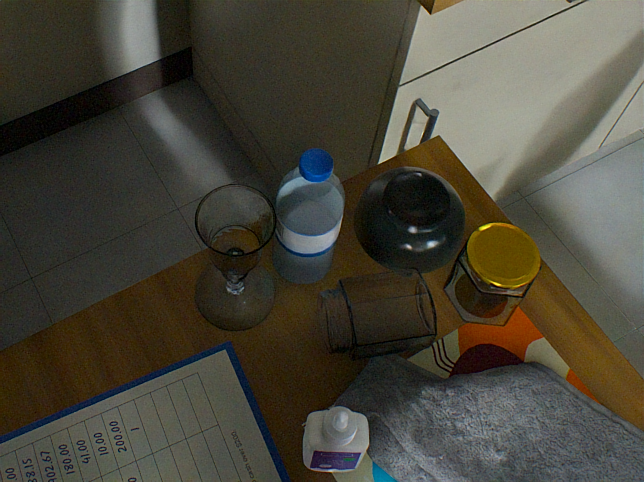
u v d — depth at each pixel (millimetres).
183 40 1913
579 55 1371
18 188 1864
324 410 892
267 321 940
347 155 1399
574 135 1659
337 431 777
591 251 1796
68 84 1835
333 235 880
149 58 1903
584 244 1804
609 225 1827
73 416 885
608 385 910
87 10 1694
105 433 876
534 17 1191
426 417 855
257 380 907
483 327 939
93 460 863
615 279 1765
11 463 862
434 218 942
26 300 1732
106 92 1914
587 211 1843
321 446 791
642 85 1625
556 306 953
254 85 1664
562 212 1842
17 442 872
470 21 1110
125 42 1822
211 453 867
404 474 845
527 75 1332
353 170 1403
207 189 1864
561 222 1829
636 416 894
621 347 1692
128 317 942
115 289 1744
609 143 1806
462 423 860
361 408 845
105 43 1793
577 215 1838
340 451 797
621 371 918
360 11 1154
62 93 1848
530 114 1464
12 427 883
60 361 917
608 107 1629
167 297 954
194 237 1804
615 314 1726
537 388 889
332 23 1245
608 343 933
